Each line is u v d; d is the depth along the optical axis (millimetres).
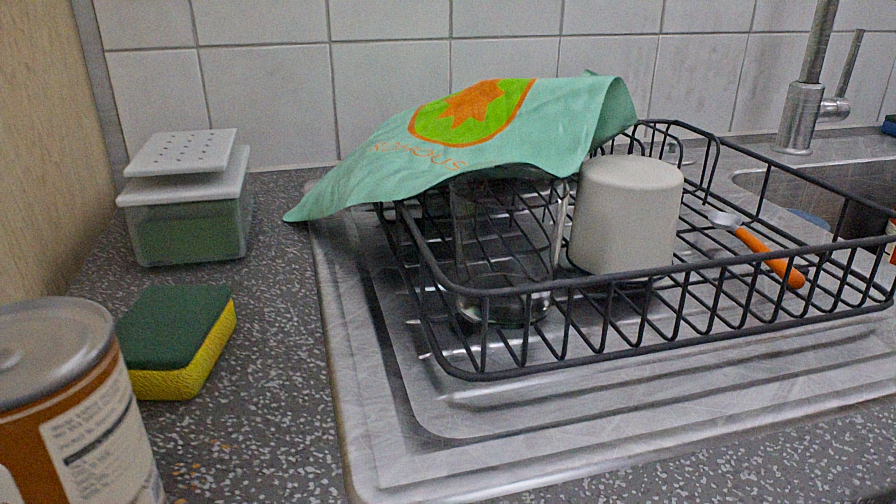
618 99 491
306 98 730
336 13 696
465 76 770
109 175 694
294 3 680
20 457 206
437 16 729
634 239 447
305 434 336
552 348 386
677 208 453
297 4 681
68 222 555
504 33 759
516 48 772
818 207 813
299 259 530
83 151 616
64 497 221
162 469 311
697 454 324
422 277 404
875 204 456
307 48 705
